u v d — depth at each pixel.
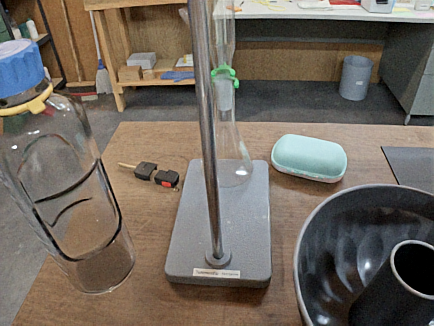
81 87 2.729
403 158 0.501
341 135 0.565
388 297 0.238
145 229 0.427
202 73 0.214
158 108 2.448
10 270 1.380
